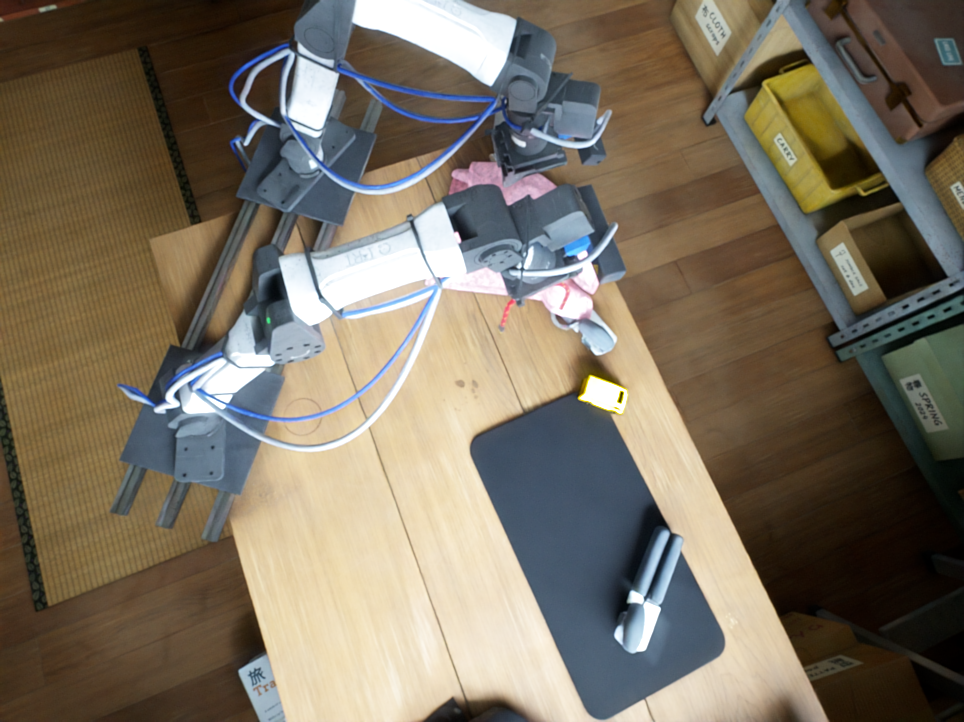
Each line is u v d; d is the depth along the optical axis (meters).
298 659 0.893
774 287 1.909
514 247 0.629
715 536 0.979
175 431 0.854
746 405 1.797
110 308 1.756
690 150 2.030
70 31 2.009
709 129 2.058
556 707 0.897
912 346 1.640
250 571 0.922
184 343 0.991
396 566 0.937
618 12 2.171
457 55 0.728
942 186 1.420
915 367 1.651
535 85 0.730
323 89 0.845
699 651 0.927
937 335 1.595
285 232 1.056
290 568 0.927
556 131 0.813
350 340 1.031
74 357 1.710
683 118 2.063
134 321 1.749
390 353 1.029
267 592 0.916
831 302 1.802
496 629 0.921
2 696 1.478
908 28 1.405
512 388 1.026
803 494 1.735
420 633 0.913
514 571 0.946
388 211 1.102
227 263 1.034
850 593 1.668
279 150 1.093
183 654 1.527
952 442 1.609
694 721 0.903
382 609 0.919
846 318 1.785
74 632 1.525
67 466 1.629
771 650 0.937
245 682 1.393
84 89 1.947
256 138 1.942
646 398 1.035
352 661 0.897
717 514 0.989
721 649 0.929
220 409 0.750
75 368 1.702
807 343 1.864
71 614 1.536
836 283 1.814
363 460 0.978
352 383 1.012
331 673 0.891
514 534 0.957
